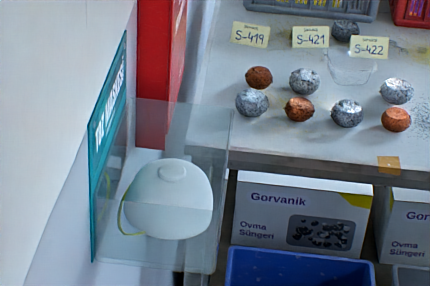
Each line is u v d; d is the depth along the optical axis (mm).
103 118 970
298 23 2105
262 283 2378
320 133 1712
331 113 1739
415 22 2107
